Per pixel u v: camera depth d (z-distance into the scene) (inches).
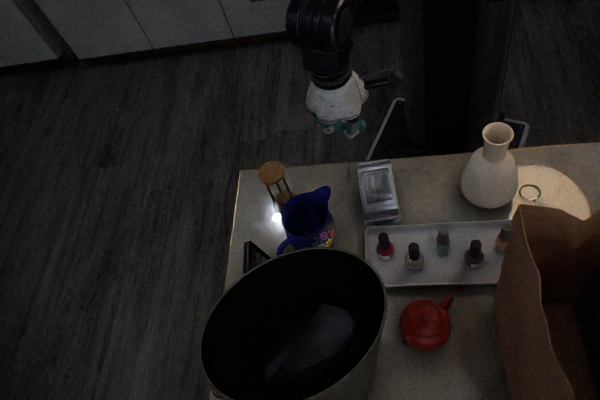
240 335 31.56
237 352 31.29
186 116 97.77
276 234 43.94
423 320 34.67
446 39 53.16
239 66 101.93
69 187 94.65
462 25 50.84
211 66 103.75
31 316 81.68
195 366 71.50
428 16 51.71
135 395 71.18
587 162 41.20
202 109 97.83
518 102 82.99
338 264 30.05
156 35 101.91
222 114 95.98
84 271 84.02
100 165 95.89
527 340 27.05
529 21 91.63
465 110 60.79
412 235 40.99
